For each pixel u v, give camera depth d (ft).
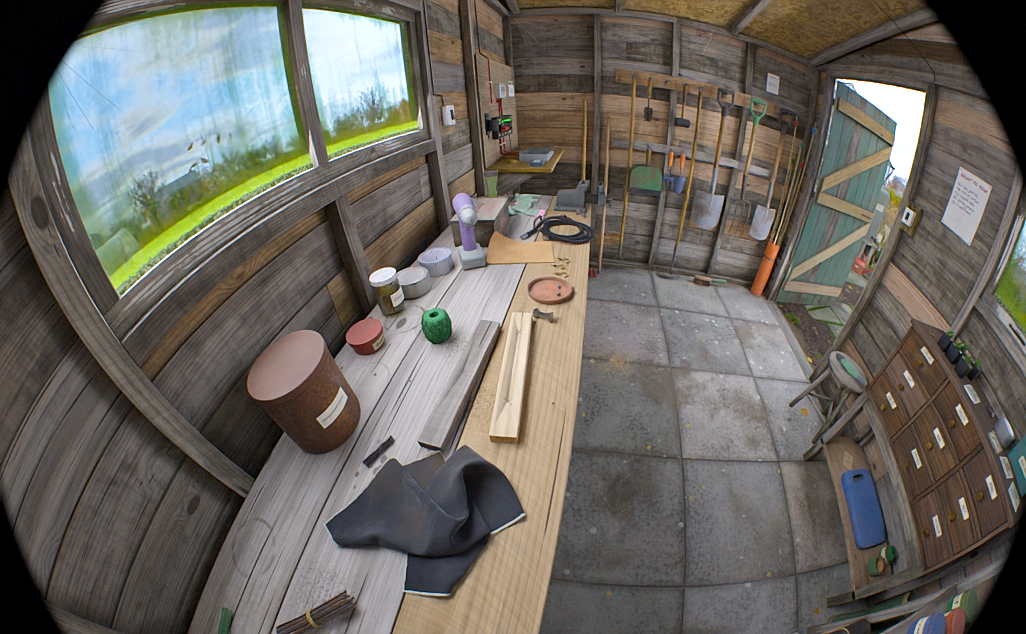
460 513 1.284
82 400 0.438
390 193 2.807
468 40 3.267
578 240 3.284
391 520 1.297
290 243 1.771
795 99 3.879
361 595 1.038
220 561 0.997
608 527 3.646
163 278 0.848
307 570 1.087
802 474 3.587
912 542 1.039
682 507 3.691
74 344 0.400
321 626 0.888
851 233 5.024
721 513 3.501
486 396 1.886
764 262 6.661
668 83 4.757
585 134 6.108
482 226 3.190
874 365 3.109
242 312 1.456
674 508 3.702
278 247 1.670
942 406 1.136
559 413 1.769
